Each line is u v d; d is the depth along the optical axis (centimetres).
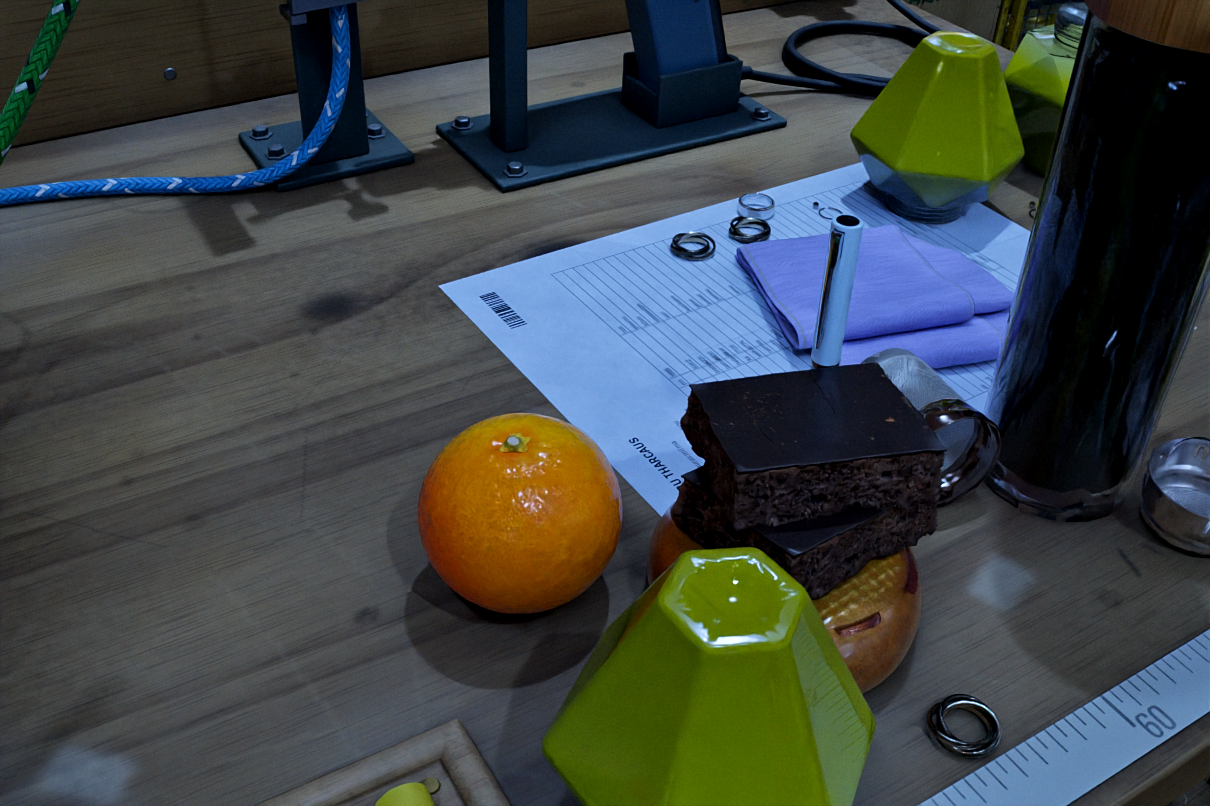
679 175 73.7
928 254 64.1
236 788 37.9
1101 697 42.0
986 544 48.3
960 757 39.9
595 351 58.1
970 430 50.7
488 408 54.3
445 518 40.6
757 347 58.9
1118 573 47.3
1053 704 41.9
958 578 46.7
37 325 58.2
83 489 48.8
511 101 71.9
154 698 40.6
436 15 83.9
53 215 67.0
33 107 72.8
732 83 78.9
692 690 30.3
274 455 51.1
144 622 43.3
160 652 42.2
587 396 55.2
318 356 57.0
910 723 41.0
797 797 31.3
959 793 38.6
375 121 76.9
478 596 41.3
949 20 286.9
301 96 68.6
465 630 43.7
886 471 39.5
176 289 61.2
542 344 58.4
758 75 82.9
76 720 39.7
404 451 51.6
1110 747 40.3
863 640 40.0
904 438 39.9
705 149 76.8
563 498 40.3
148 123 77.0
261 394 54.4
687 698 30.4
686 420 43.7
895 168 65.8
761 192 72.2
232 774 38.3
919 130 65.0
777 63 89.3
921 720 41.1
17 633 42.6
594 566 41.6
